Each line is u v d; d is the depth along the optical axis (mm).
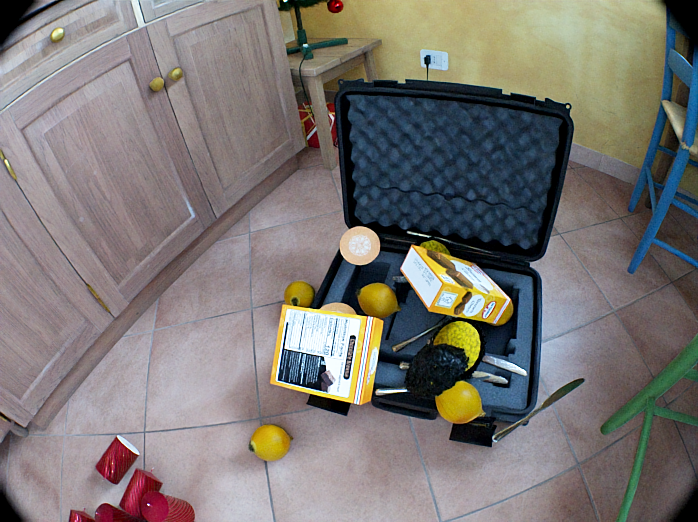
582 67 967
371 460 648
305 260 1032
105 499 588
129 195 764
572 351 734
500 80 1213
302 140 1242
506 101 615
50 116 512
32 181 525
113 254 775
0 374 533
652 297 781
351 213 956
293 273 1004
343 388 611
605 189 1111
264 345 858
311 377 634
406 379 638
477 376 665
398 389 644
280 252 1066
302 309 668
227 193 1045
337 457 660
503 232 823
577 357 721
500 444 628
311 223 1136
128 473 641
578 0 792
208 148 929
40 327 628
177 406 761
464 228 861
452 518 544
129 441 698
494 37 1095
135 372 832
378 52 1421
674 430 528
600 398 641
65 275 666
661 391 411
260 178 1141
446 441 654
